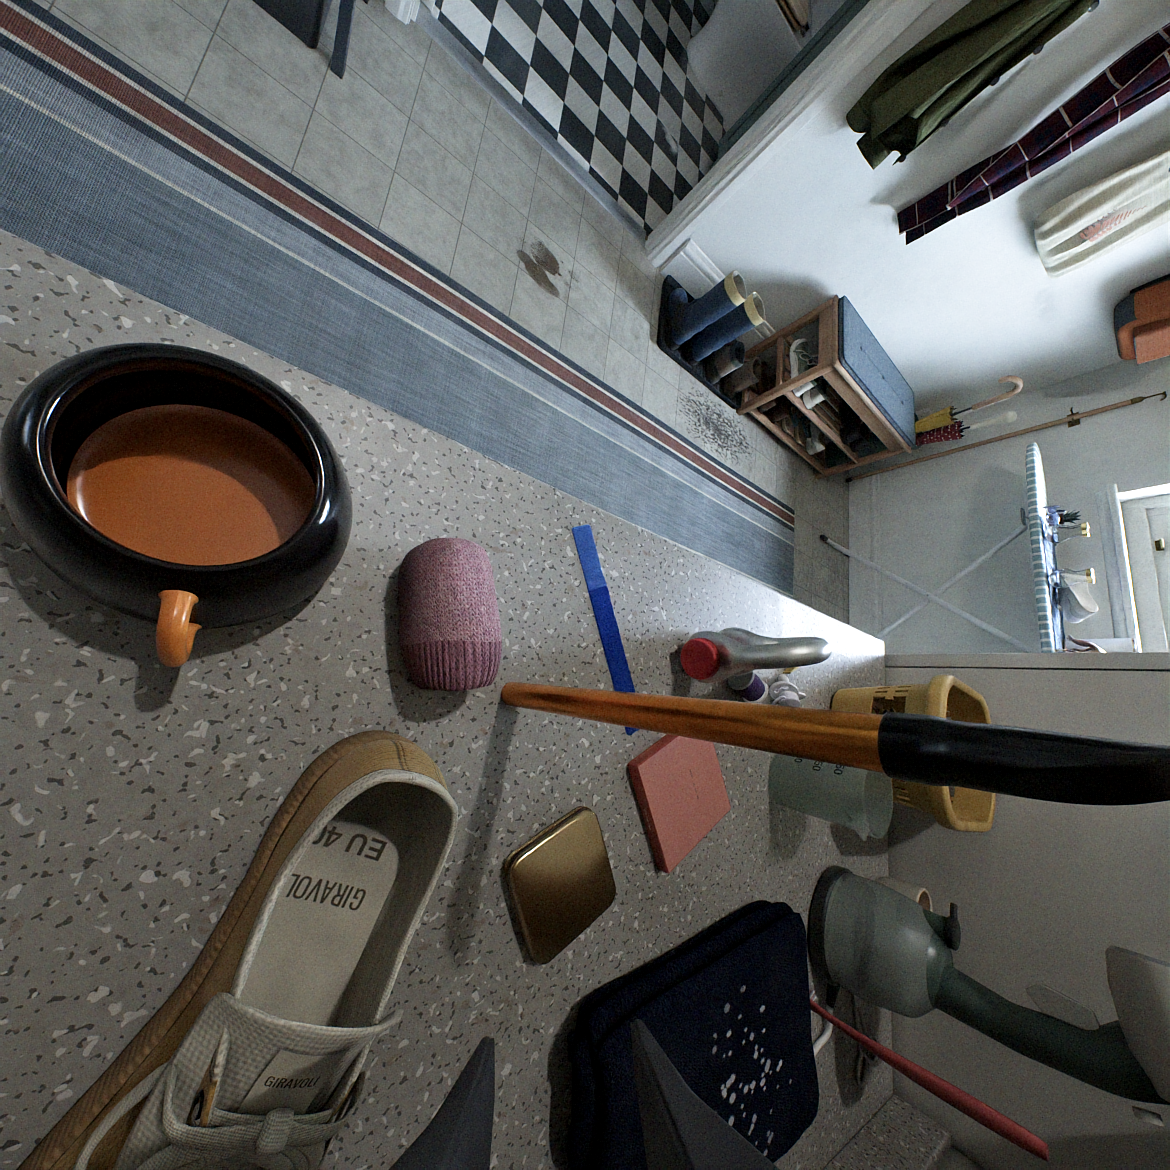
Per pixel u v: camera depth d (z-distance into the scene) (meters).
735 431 2.154
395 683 0.259
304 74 1.113
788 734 0.139
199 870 0.201
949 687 0.488
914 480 2.633
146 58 0.927
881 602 2.623
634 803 0.361
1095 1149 0.456
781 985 0.372
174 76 0.953
